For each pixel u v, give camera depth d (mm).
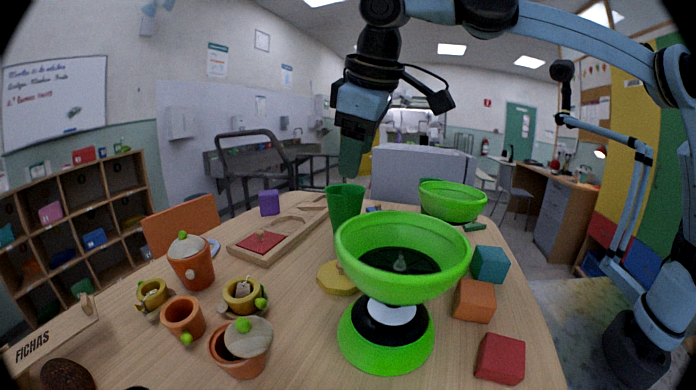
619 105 538
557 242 1239
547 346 153
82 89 581
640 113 367
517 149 4274
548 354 142
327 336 219
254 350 145
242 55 2026
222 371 155
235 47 1884
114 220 897
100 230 818
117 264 1046
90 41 471
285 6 2064
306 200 619
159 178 1474
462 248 160
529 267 1307
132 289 229
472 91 4263
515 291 260
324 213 528
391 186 907
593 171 1218
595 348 136
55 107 414
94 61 581
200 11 1264
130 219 1106
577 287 274
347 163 280
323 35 3206
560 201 1220
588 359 128
